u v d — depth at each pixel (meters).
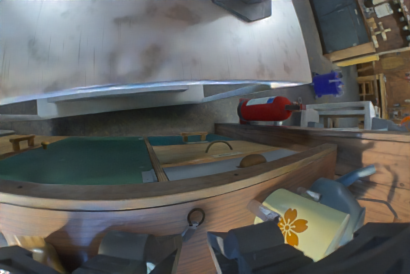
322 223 0.122
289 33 0.321
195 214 0.167
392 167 0.201
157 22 0.199
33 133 0.699
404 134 0.182
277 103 0.643
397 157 0.192
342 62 2.096
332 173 0.331
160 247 0.057
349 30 1.514
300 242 0.125
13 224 0.080
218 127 1.138
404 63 1.832
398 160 0.188
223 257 0.070
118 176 0.279
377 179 0.236
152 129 1.019
